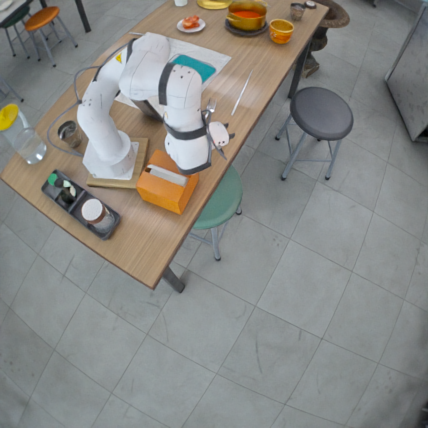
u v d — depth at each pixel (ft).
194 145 2.167
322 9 4.225
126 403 4.341
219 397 4.429
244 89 3.449
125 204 2.934
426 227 5.467
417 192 5.753
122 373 4.542
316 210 5.594
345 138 6.181
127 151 2.802
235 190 4.019
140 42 1.879
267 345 4.753
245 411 4.331
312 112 4.502
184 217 2.890
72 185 2.989
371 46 7.476
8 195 5.695
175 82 1.776
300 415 4.271
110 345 4.714
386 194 5.724
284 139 6.133
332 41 7.420
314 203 5.642
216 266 5.232
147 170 2.800
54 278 5.100
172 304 4.997
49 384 4.362
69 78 6.872
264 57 3.668
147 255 2.760
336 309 4.946
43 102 6.608
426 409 3.908
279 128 6.229
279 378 4.540
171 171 2.728
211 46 3.740
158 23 3.971
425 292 4.982
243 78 3.515
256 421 4.256
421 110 5.507
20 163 3.119
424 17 4.369
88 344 4.699
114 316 4.899
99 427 4.125
